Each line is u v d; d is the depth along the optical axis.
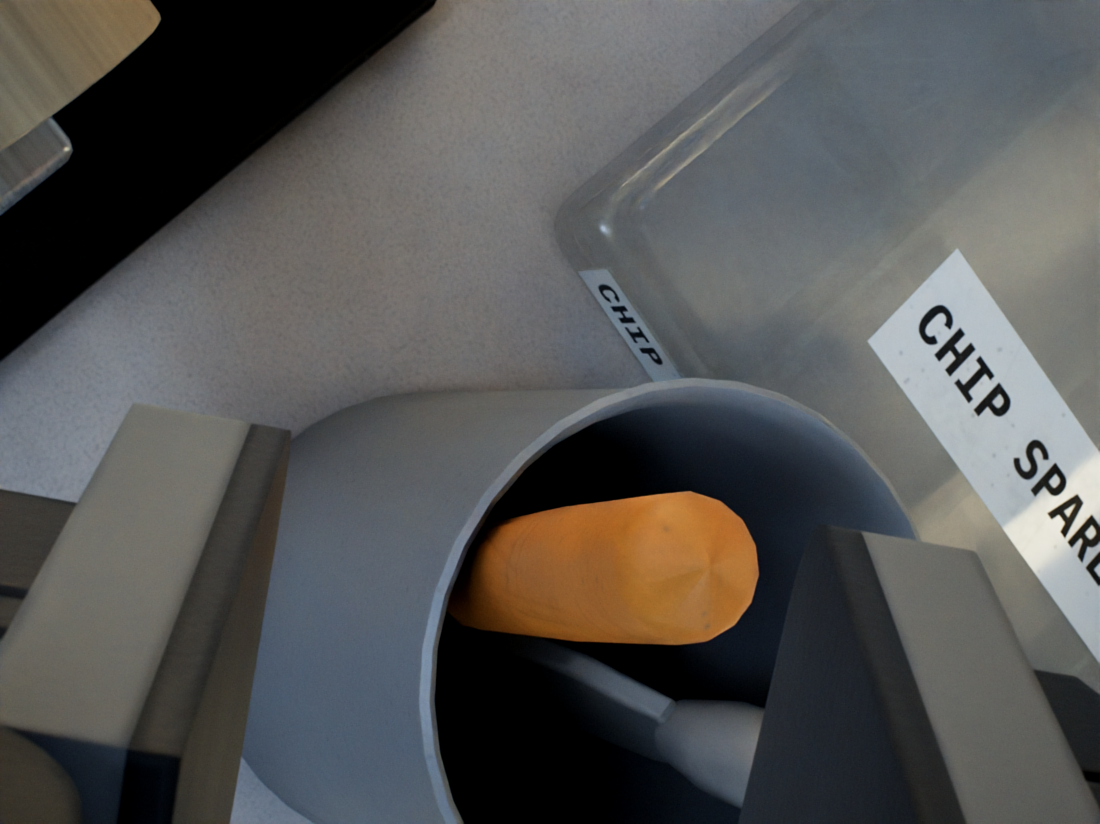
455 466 0.310
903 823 0.082
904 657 0.093
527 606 0.275
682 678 0.372
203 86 0.357
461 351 0.384
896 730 0.086
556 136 0.391
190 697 0.078
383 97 0.378
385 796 0.311
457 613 0.310
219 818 0.104
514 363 0.388
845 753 0.093
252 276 0.369
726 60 0.405
